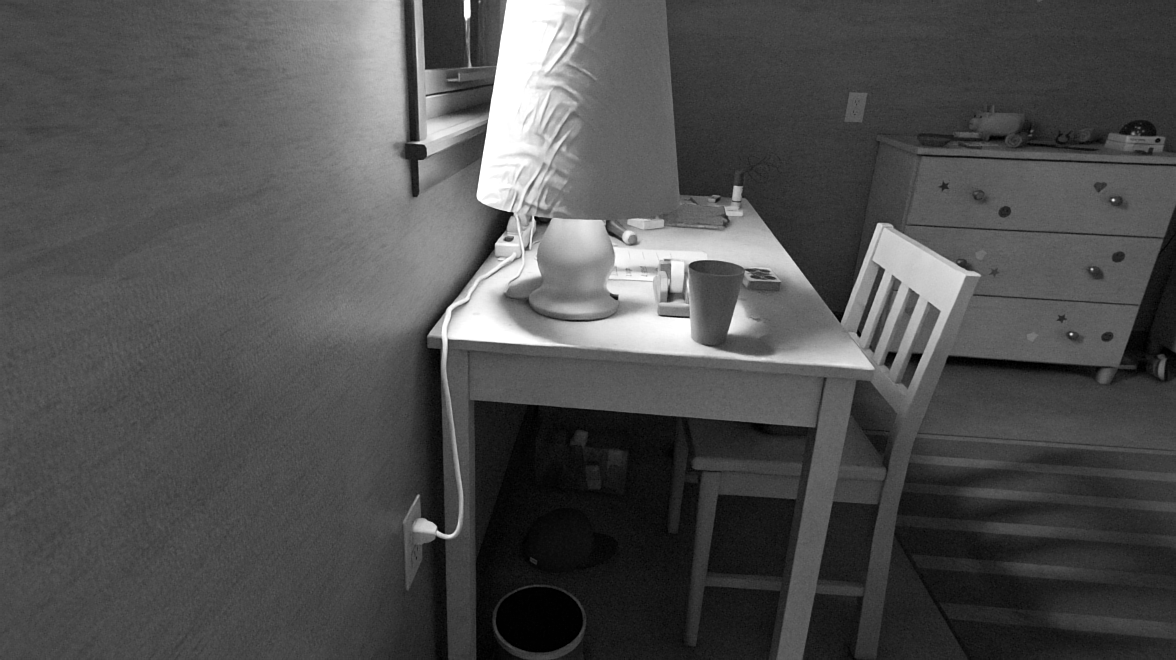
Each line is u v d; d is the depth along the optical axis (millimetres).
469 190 1212
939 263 1227
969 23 2717
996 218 2526
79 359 368
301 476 636
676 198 996
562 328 1013
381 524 869
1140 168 2426
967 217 2534
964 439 2263
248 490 546
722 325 959
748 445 1314
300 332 614
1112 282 2564
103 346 384
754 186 3003
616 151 899
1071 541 1796
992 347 2689
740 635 1458
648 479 1981
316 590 688
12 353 329
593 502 1869
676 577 1612
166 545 451
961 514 1882
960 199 2515
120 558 410
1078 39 2702
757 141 2939
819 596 1574
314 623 689
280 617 616
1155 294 2997
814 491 1010
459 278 1183
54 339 352
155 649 449
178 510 460
